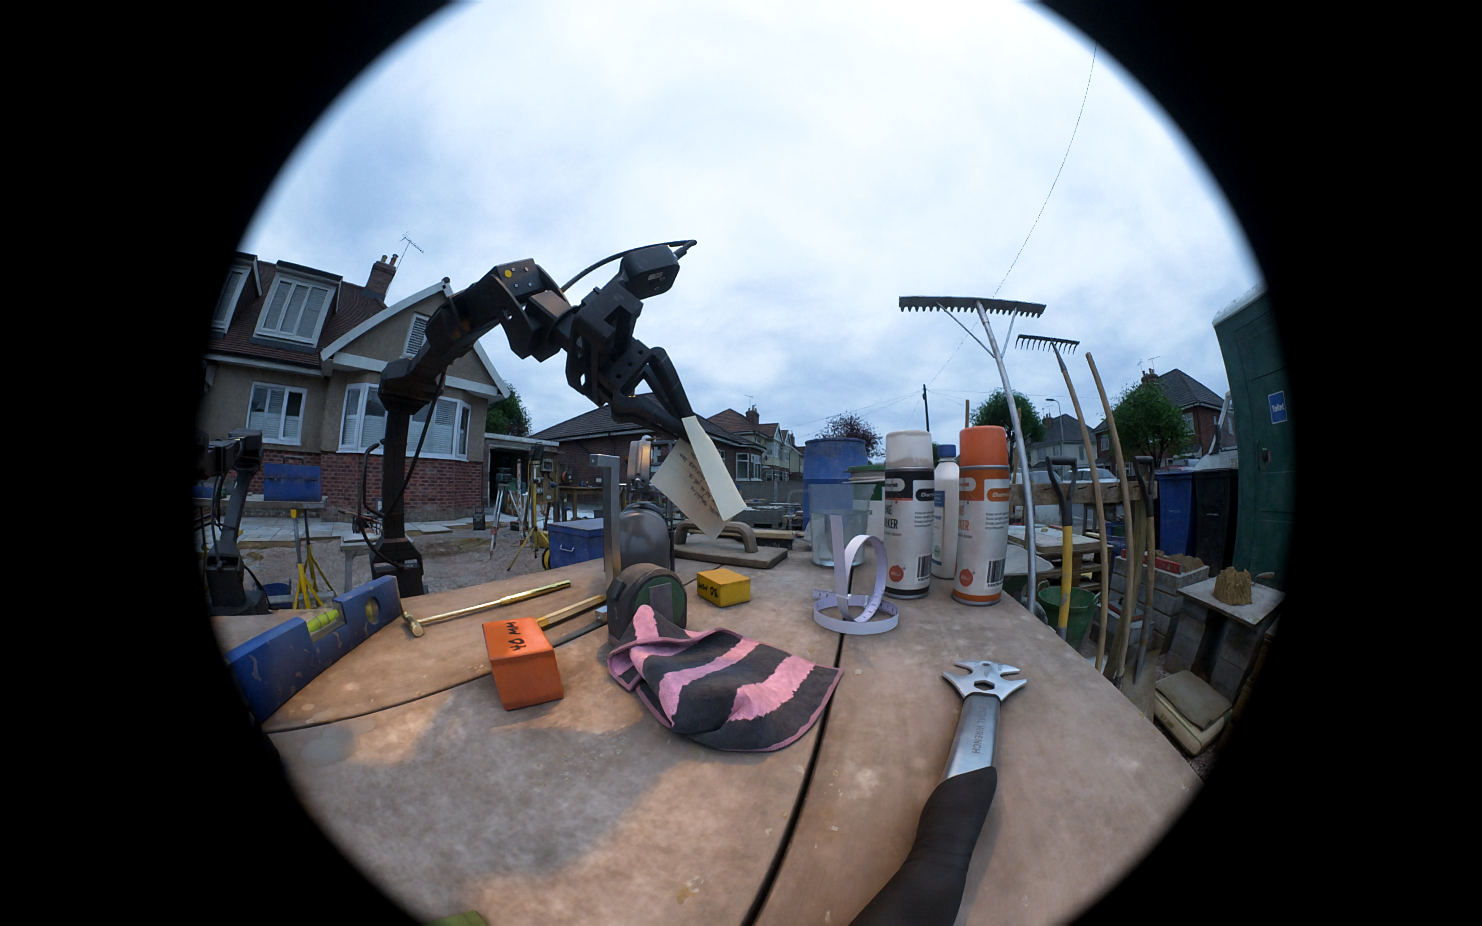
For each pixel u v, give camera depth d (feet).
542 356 0.712
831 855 0.195
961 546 1.064
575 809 0.242
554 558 7.795
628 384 0.739
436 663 0.464
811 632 0.939
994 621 0.808
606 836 0.209
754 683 0.562
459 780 0.195
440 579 6.548
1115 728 0.168
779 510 22.657
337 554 5.024
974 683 0.510
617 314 0.560
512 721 0.392
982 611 0.908
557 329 0.651
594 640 0.815
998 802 0.190
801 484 32.988
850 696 0.581
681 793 0.320
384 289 15.326
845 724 0.487
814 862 0.187
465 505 18.638
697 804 0.300
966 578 1.015
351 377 8.884
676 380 0.750
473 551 10.395
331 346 6.356
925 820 0.182
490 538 13.247
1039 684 0.423
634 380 0.801
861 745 0.419
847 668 0.704
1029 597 2.181
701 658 0.705
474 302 0.595
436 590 5.705
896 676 0.633
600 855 0.172
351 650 0.300
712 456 0.808
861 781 0.330
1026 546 5.170
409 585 1.011
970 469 1.036
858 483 2.453
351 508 9.159
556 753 0.350
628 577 0.841
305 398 6.305
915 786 0.290
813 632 0.938
